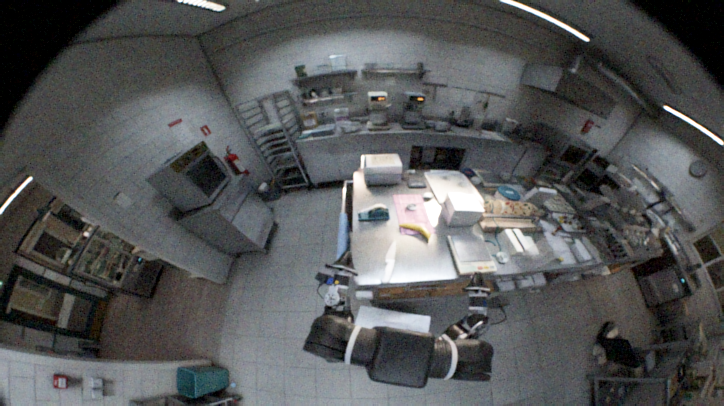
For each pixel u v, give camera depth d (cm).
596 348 106.5
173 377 77.9
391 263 71.8
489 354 27.7
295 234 199.0
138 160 55.3
